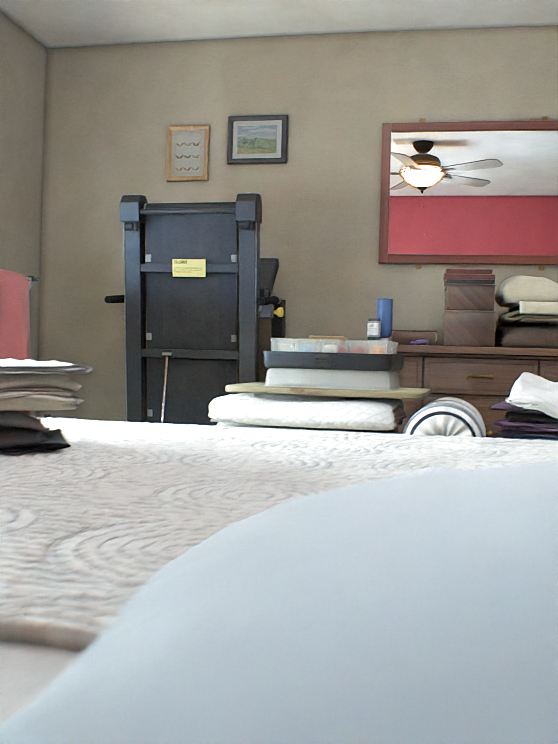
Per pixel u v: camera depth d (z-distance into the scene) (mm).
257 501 1064
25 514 929
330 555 219
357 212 4054
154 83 4243
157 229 3676
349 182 4059
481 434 2051
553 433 2302
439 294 3984
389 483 294
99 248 4315
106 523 901
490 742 100
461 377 3503
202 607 207
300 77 4096
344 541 230
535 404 2062
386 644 133
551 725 102
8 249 4044
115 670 166
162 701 129
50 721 137
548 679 113
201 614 198
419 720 108
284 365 2252
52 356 4376
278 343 3878
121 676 154
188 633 178
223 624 175
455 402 2215
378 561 197
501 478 270
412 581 169
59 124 4348
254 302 3603
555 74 3862
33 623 550
